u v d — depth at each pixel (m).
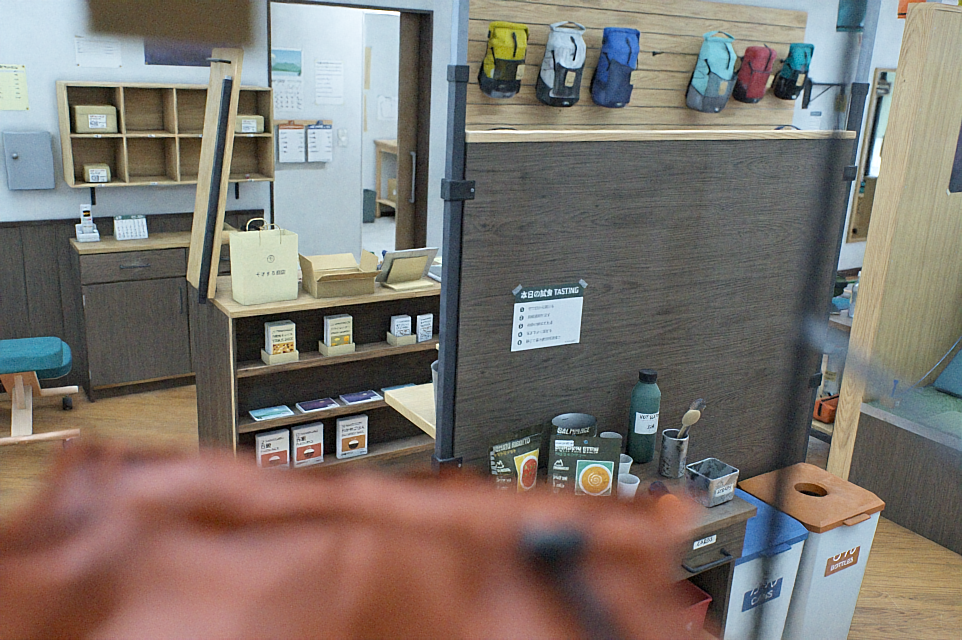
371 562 0.233
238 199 4.862
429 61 5.256
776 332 2.545
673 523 0.280
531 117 5.740
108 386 4.471
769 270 2.454
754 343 2.504
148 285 4.426
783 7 6.751
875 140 7.791
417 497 0.281
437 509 0.267
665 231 2.195
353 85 6.228
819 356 2.700
